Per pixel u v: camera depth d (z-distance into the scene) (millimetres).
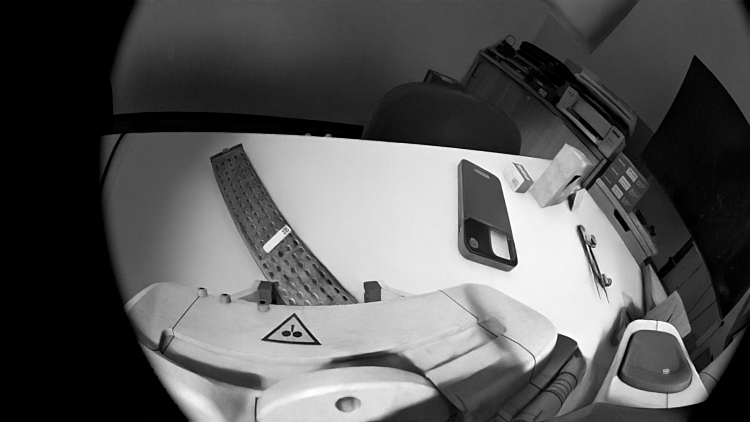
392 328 72
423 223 226
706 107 380
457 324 78
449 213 258
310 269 122
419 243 205
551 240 328
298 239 131
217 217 104
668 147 614
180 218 74
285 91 1056
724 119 276
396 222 209
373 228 191
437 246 213
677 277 621
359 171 233
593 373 136
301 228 151
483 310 90
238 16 594
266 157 173
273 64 907
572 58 1382
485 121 493
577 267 307
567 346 67
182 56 436
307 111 1228
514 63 1304
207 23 470
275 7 706
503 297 103
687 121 501
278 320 55
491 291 111
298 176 183
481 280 205
